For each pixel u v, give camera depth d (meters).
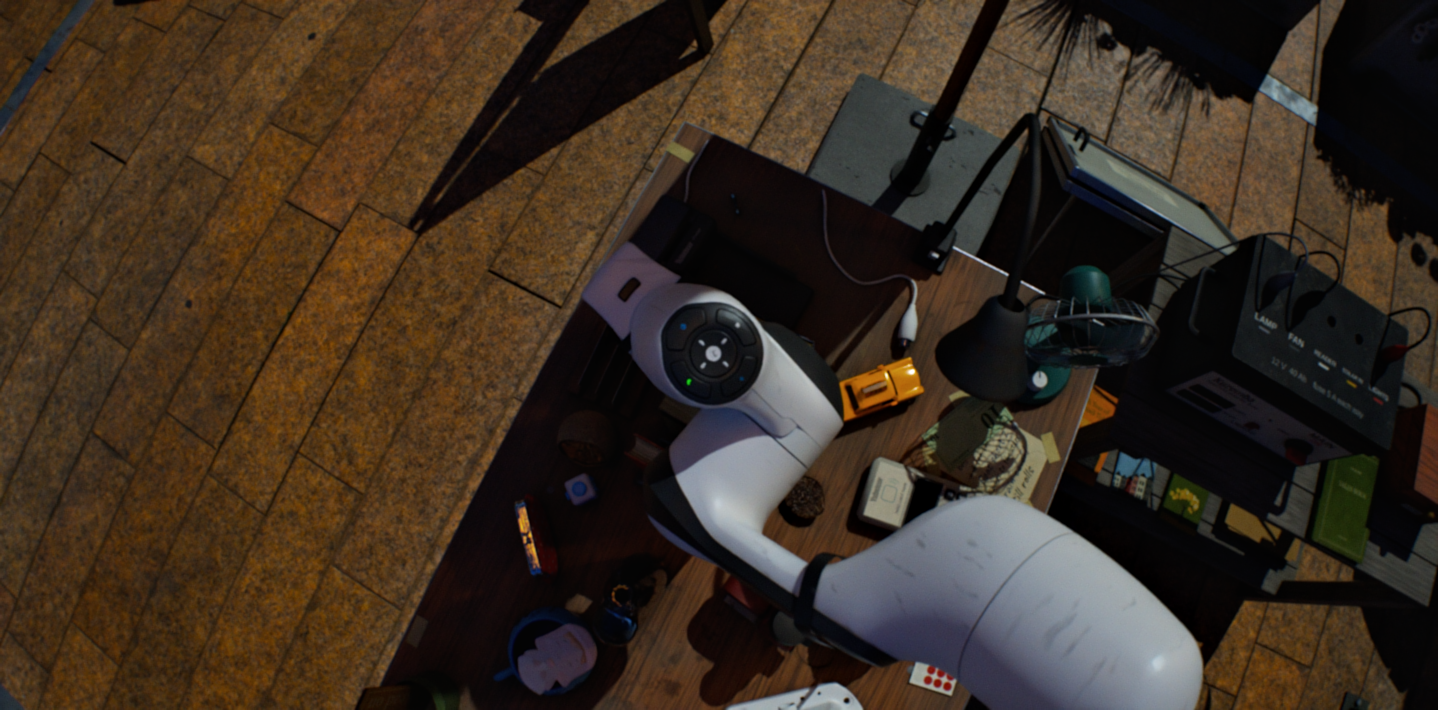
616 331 0.633
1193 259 1.135
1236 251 1.037
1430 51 1.786
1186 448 1.144
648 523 0.955
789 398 0.547
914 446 0.990
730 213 1.061
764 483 0.561
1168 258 1.225
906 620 0.413
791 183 1.075
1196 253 1.231
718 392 0.510
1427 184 2.001
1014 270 0.601
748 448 0.556
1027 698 0.352
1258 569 1.518
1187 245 1.233
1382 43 1.907
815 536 0.958
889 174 1.834
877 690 0.912
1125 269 1.403
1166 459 1.138
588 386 0.969
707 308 0.511
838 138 1.854
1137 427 1.150
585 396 0.965
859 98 1.885
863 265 1.049
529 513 0.885
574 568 0.937
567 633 0.848
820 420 0.568
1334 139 2.016
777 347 0.563
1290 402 0.952
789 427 0.556
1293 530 1.115
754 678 0.912
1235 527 1.509
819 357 0.583
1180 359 1.090
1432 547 1.112
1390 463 1.120
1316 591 1.379
